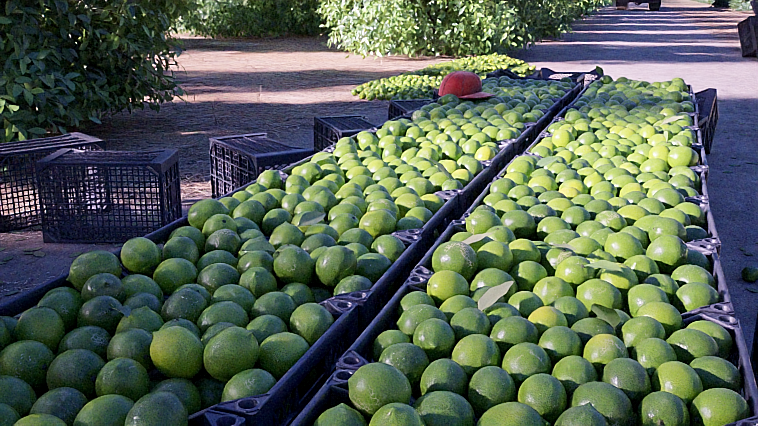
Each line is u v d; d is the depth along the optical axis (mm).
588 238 1510
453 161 2164
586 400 953
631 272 1357
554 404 960
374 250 1515
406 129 2755
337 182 2050
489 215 1608
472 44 11689
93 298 1183
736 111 7236
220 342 1023
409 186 1975
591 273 1363
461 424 917
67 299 1201
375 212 1635
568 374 1017
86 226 3327
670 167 2382
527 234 1686
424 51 11860
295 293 1320
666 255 1432
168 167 3377
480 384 992
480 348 1065
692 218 1753
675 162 2249
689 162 2238
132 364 1004
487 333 1148
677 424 927
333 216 1723
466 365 1060
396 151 2444
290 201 1798
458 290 1271
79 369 1017
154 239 1584
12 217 3696
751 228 3662
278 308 1219
